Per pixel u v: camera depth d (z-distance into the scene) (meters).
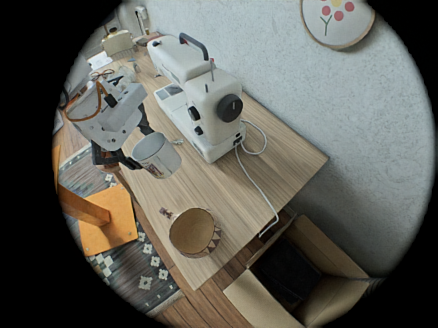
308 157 0.611
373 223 0.615
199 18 0.728
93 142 0.255
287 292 0.872
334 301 0.679
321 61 0.444
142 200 0.494
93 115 0.227
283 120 0.705
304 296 0.846
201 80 0.394
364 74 0.377
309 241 0.874
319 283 0.942
